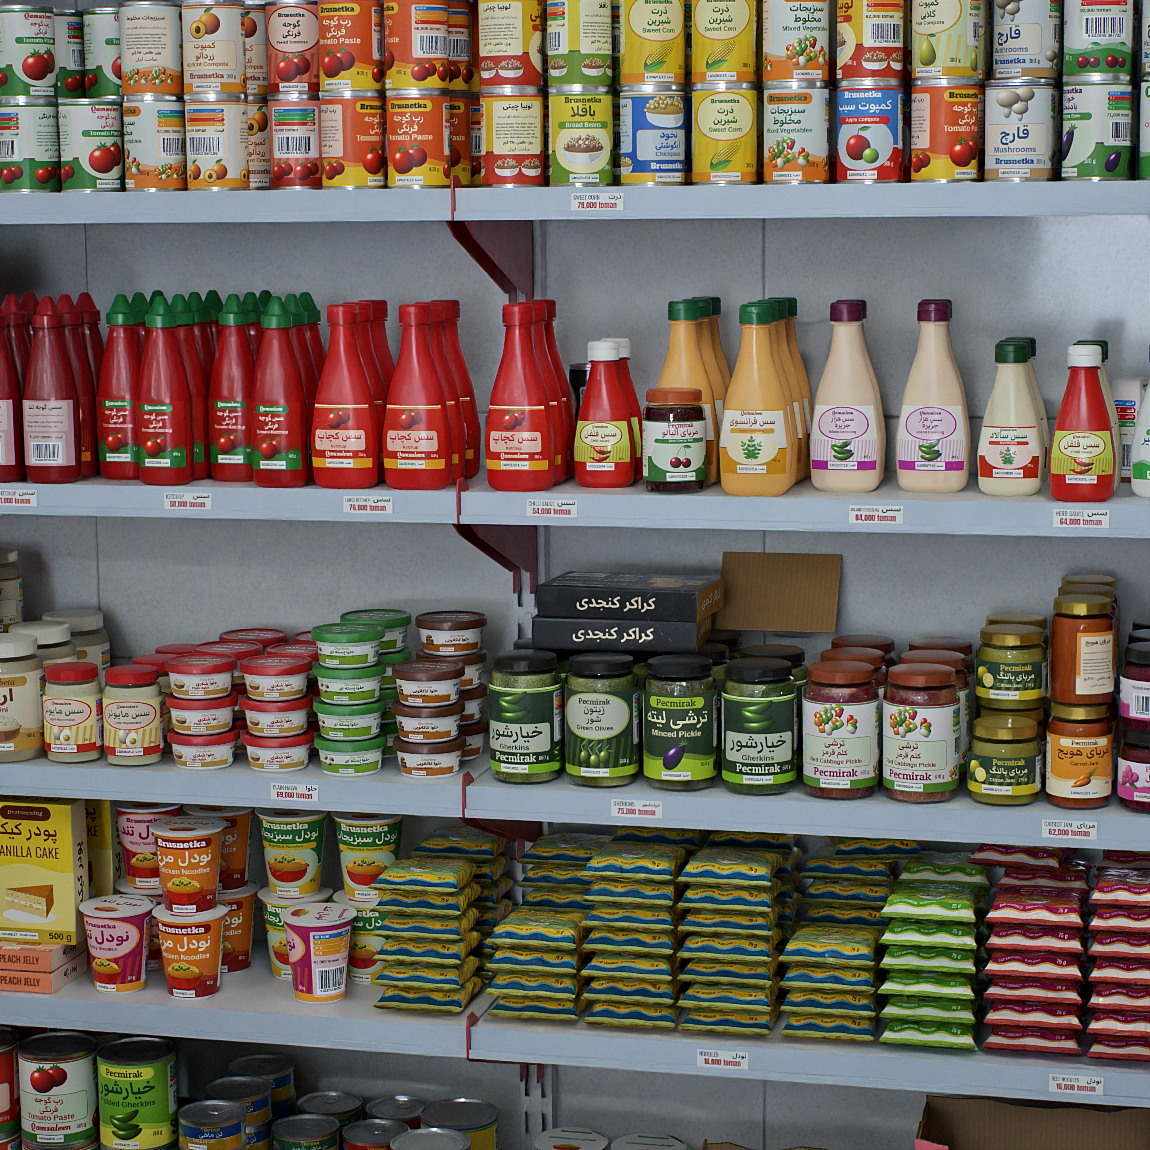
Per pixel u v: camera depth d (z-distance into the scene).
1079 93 2.827
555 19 2.958
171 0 3.385
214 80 3.060
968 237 3.181
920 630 3.266
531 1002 3.157
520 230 3.229
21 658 3.271
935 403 2.976
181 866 3.228
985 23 3.013
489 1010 3.210
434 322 3.108
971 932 3.006
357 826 3.275
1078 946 2.977
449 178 3.048
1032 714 3.041
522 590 3.382
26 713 3.254
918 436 2.982
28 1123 3.335
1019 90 2.839
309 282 3.395
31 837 3.301
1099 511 2.871
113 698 3.211
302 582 3.458
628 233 3.283
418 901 3.170
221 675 3.191
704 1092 3.425
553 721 3.102
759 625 3.260
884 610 3.273
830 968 3.063
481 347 3.351
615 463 3.065
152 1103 3.298
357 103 3.028
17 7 3.113
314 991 3.232
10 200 3.133
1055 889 3.056
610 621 3.131
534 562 3.333
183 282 3.437
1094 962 2.991
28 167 3.142
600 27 2.955
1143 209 2.807
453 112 3.089
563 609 3.144
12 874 3.315
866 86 2.880
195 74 3.064
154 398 3.137
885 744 3.001
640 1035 3.109
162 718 3.239
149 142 3.097
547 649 3.169
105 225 3.452
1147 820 2.908
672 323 3.059
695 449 2.995
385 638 3.230
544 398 3.039
